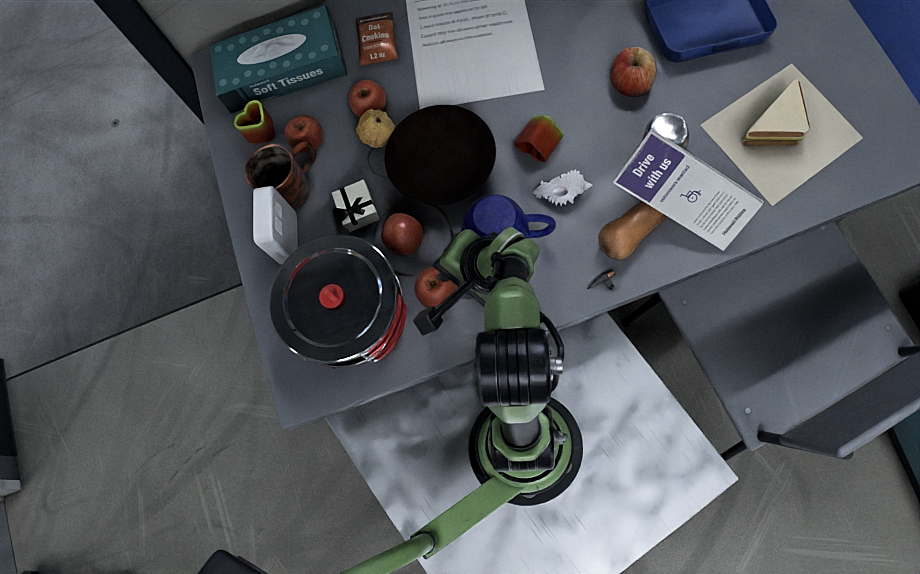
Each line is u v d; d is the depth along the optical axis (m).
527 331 0.573
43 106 2.135
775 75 1.101
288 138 1.095
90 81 2.142
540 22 1.172
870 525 1.535
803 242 1.300
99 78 2.141
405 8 1.208
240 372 1.796
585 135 1.100
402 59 1.175
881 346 1.226
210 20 1.251
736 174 1.057
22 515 1.732
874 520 1.537
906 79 1.383
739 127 1.079
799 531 1.550
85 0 2.260
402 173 1.087
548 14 1.176
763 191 1.043
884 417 0.871
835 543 1.532
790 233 1.021
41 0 2.290
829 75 1.094
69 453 1.772
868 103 1.073
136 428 1.776
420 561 1.038
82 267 1.936
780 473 1.595
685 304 1.287
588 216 1.059
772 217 1.031
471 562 1.031
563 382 1.099
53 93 2.146
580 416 1.081
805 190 1.039
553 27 1.167
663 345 1.715
